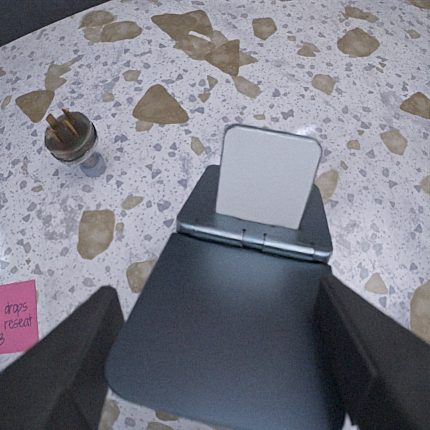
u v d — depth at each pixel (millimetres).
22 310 233
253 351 82
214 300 96
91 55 325
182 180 268
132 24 341
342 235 248
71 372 60
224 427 65
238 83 303
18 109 304
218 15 341
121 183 269
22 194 269
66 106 301
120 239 252
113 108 297
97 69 317
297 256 115
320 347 85
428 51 320
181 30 333
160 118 291
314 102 293
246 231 121
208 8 346
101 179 271
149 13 347
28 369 58
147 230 254
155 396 69
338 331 74
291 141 108
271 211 126
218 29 332
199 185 152
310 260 115
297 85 301
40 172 276
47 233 256
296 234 124
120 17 347
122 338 81
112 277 242
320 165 270
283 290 102
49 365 60
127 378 72
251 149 113
